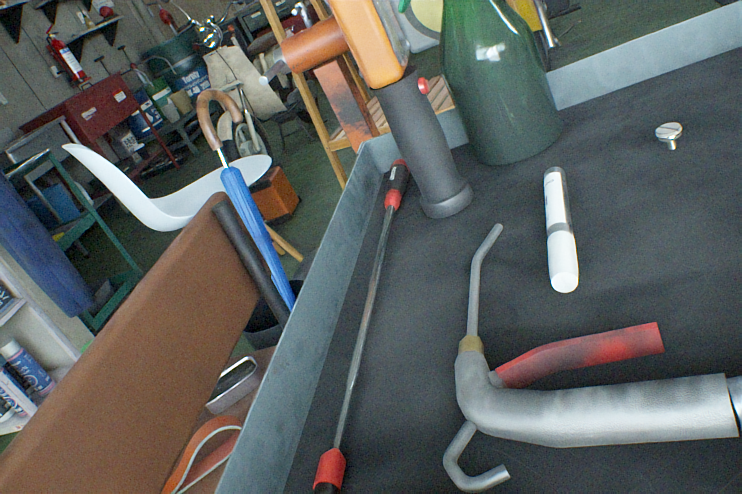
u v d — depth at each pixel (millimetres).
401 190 519
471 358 289
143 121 5157
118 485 581
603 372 269
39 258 1937
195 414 712
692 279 292
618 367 267
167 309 712
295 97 3791
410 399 310
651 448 228
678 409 212
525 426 241
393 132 436
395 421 301
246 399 952
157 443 643
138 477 607
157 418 653
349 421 316
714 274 288
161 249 3334
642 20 3009
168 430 664
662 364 258
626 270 319
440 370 318
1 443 2214
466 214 450
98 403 584
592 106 512
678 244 318
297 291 1314
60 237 2441
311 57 1075
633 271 316
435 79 2019
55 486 518
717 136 388
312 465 301
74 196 4407
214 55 3275
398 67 401
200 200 2185
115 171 1814
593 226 366
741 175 343
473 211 449
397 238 467
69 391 559
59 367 2338
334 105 1125
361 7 382
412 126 424
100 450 572
